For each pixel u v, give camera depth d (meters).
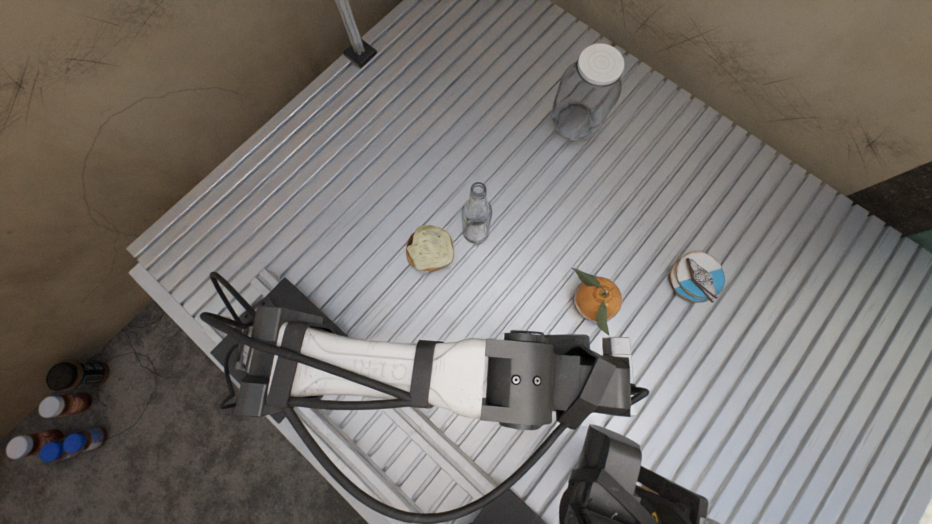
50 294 1.218
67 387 1.368
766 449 0.732
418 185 0.880
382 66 0.945
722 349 0.777
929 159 0.746
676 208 0.852
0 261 1.042
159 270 0.821
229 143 1.357
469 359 0.322
